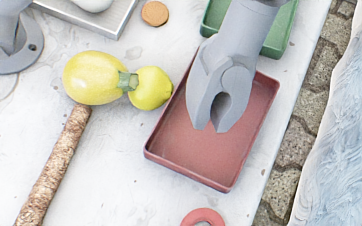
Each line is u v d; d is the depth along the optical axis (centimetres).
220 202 94.6
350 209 104.3
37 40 94.7
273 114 101.8
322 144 156.6
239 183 96.3
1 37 82.4
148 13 100.8
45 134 91.6
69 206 89.1
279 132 101.0
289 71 105.2
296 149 178.1
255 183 97.0
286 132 179.4
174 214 92.2
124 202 91.1
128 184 92.1
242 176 96.8
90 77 87.7
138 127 95.4
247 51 82.7
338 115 154.1
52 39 96.8
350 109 145.0
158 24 101.0
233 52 82.4
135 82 90.3
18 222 83.9
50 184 86.8
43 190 86.2
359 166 112.3
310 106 184.0
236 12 80.9
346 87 155.2
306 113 182.9
